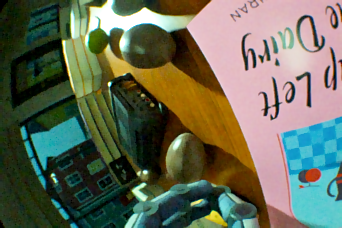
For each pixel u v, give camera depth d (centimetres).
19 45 116.1
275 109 6.1
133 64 14.9
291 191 6.5
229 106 14.4
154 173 35.1
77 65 37.9
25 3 97.3
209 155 20.0
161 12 15.0
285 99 5.5
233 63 6.9
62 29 88.1
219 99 15.0
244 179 16.6
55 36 176.1
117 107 25.2
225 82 7.8
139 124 20.9
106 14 26.1
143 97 23.7
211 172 21.3
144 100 24.2
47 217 106.6
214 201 8.7
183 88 18.3
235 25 5.8
